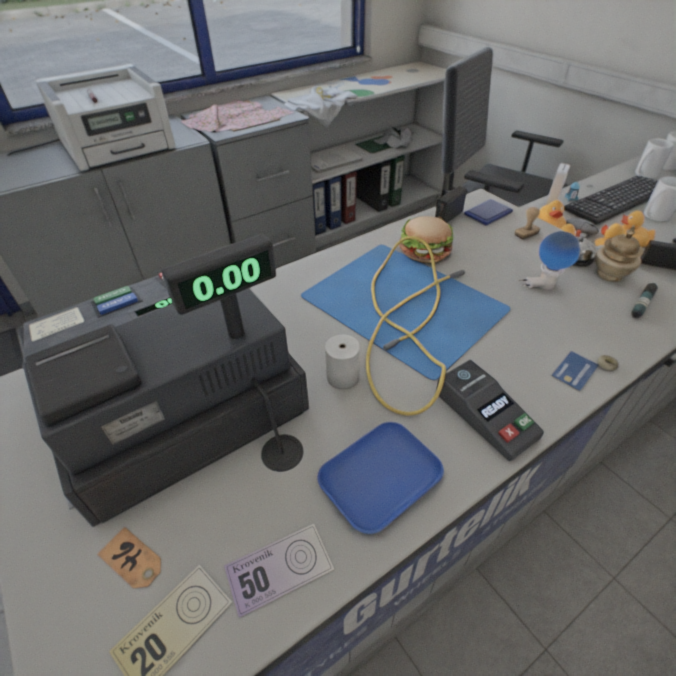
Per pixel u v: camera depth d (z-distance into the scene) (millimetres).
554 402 801
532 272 1071
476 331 927
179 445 653
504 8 2305
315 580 600
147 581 600
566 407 793
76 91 1817
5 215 1686
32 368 586
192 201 2067
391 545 630
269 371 704
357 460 720
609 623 1361
